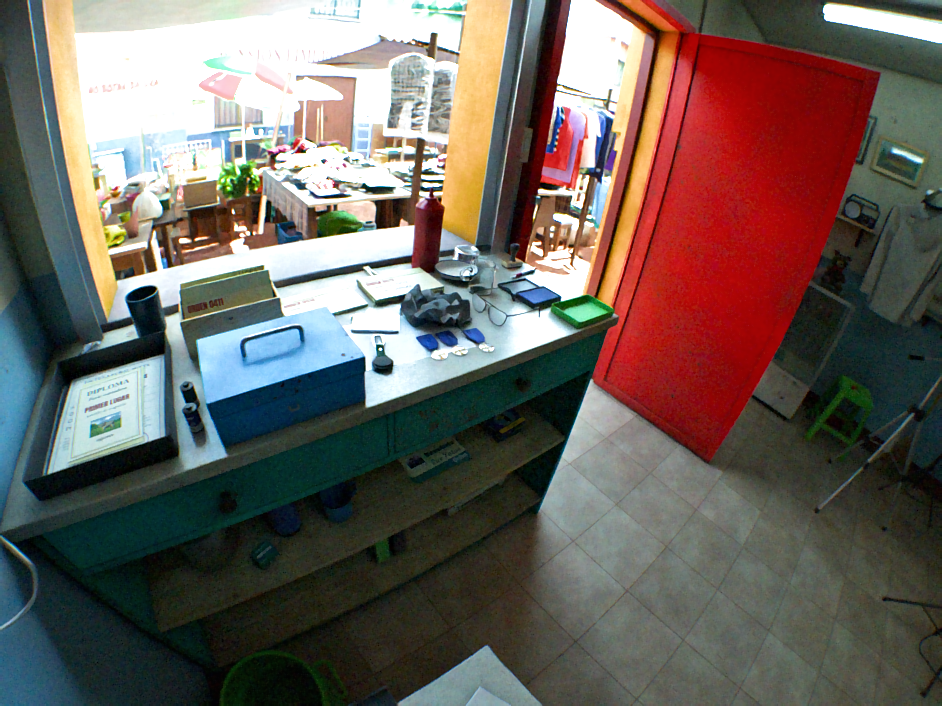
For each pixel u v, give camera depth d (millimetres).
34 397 446
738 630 1091
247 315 685
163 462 442
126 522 412
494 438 1229
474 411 852
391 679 911
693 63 1343
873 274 1652
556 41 975
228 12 2001
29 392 432
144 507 427
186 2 1564
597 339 1060
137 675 413
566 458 1825
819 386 2343
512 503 1435
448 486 1056
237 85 4256
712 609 1178
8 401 362
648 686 938
